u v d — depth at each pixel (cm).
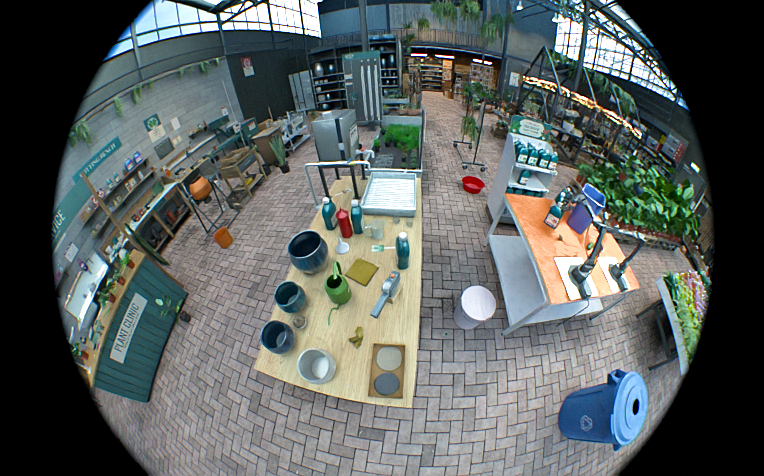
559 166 385.8
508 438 89.8
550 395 104.7
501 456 80.0
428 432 107.0
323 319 93.8
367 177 177.7
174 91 213.4
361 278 107.6
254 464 76.0
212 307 181.1
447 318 173.0
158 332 128.1
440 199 288.5
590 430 47.5
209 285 202.0
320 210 150.4
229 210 310.3
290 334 78.6
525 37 538.5
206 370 129.8
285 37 520.8
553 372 118.4
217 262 227.9
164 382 104.0
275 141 335.6
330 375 67.4
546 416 92.8
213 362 137.5
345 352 82.6
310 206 293.6
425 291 193.3
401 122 523.2
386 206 144.9
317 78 639.9
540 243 126.3
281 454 89.0
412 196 151.6
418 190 161.0
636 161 143.2
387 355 80.0
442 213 267.7
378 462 91.1
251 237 257.1
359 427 112.4
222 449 77.2
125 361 67.5
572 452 55.9
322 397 128.9
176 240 268.2
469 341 155.5
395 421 115.3
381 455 95.5
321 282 108.4
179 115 255.9
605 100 429.6
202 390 113.9
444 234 242.0
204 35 206.5
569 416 75.3
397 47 492.7
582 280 94.6
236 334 162.2
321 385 71.8
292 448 94.8
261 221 279.3
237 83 400.5
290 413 116.6
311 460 89.2
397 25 695.1
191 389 110.7
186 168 323.5
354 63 366.5
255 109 520.6
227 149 450.8
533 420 94.4
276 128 367.7
